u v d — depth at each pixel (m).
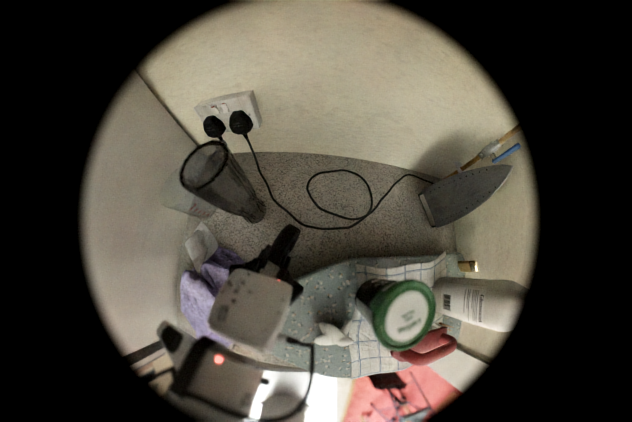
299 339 0.211
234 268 0.203
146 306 0.164
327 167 0.368
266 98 0.216
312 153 0.382
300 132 0.309
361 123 0.261
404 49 0.093
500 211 0.165
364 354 0.198
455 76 0.091
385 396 0.714
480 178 0.148
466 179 0.180
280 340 0.128
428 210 0.322
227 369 0.069
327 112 0.246
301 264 0.301
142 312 0.149
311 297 0.235
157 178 0.210
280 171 0.363
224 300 0.140
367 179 0.361
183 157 0.278
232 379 0.064
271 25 0.084
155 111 0.150
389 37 0.083
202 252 0.282
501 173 0.103
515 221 0.122
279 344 0.207
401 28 0.064
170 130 0.210
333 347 0.206
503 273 0.137
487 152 0.165
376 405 0.676
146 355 0.114
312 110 0.245
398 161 0.357
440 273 0.239
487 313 0.088
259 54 0.128
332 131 0.297
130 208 0.150
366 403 0.701
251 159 0.376
